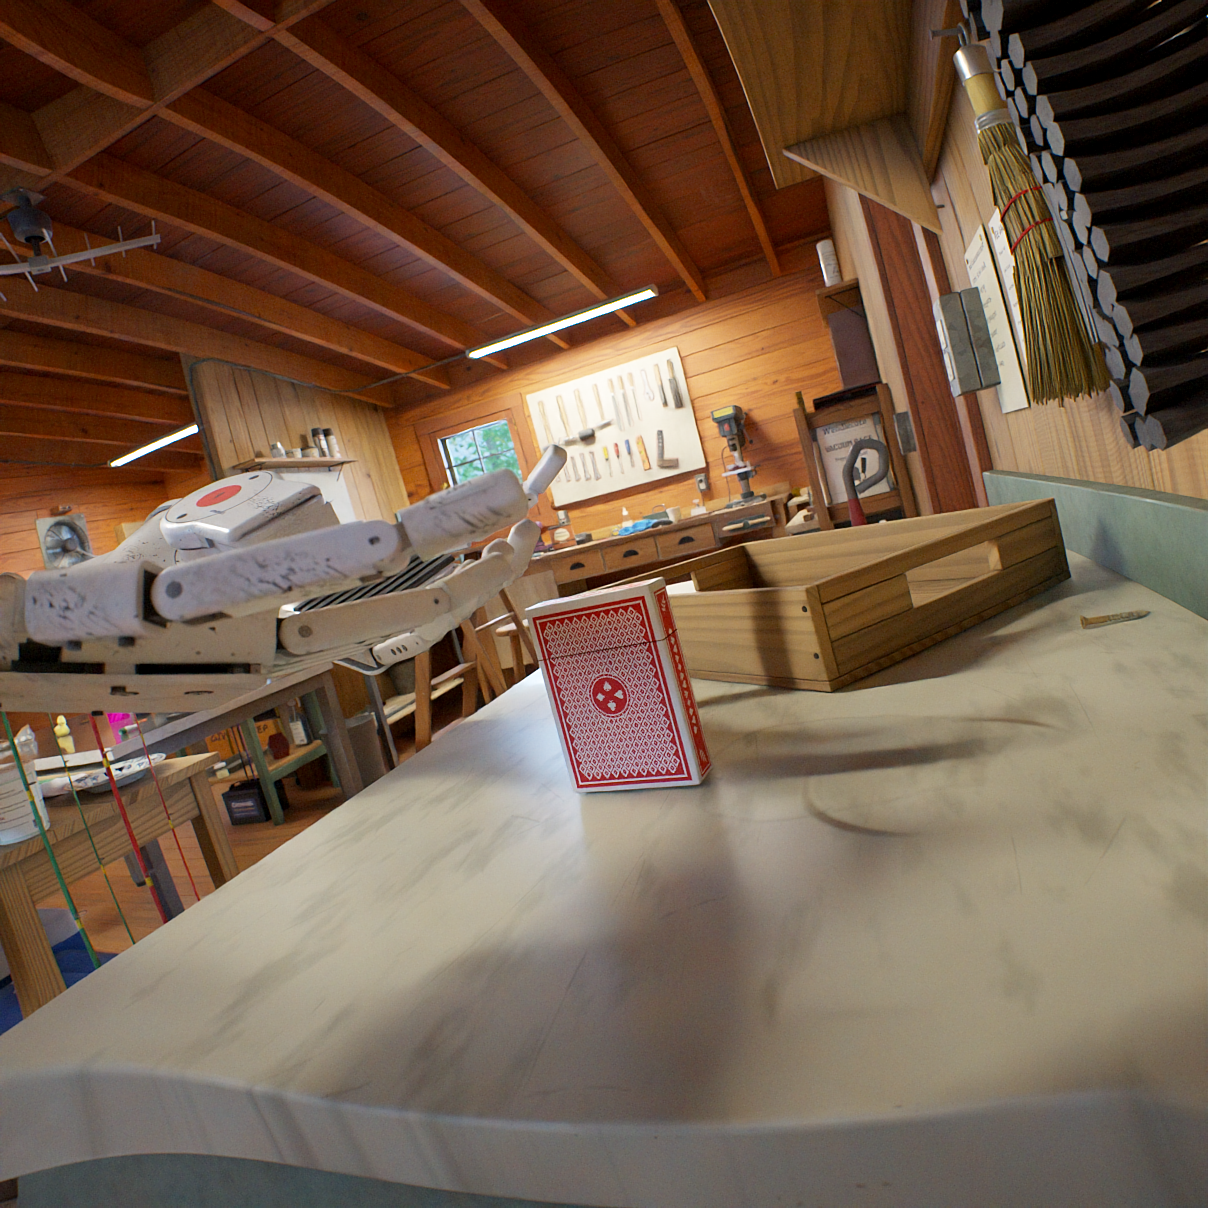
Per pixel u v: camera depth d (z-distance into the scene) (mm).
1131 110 219
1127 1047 132
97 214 2607
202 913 326
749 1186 148
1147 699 298
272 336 4275
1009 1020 153
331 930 284
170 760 1638
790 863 250
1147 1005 140
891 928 202
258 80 2203
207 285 3355
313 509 466
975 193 736
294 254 3261
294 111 2442
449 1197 187
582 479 5144
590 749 352
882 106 816
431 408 5420
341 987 240
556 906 261
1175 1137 121
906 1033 160
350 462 4870
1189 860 183
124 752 1863
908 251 1865
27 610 162
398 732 4903
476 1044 195
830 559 719
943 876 219
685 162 3425
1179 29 218
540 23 2312
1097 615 436
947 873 220
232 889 350
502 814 363
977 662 410
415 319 4141
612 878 271
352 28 2097
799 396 2894
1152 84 218
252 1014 230
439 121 2688
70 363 3547
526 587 4774
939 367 1887
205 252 3206
